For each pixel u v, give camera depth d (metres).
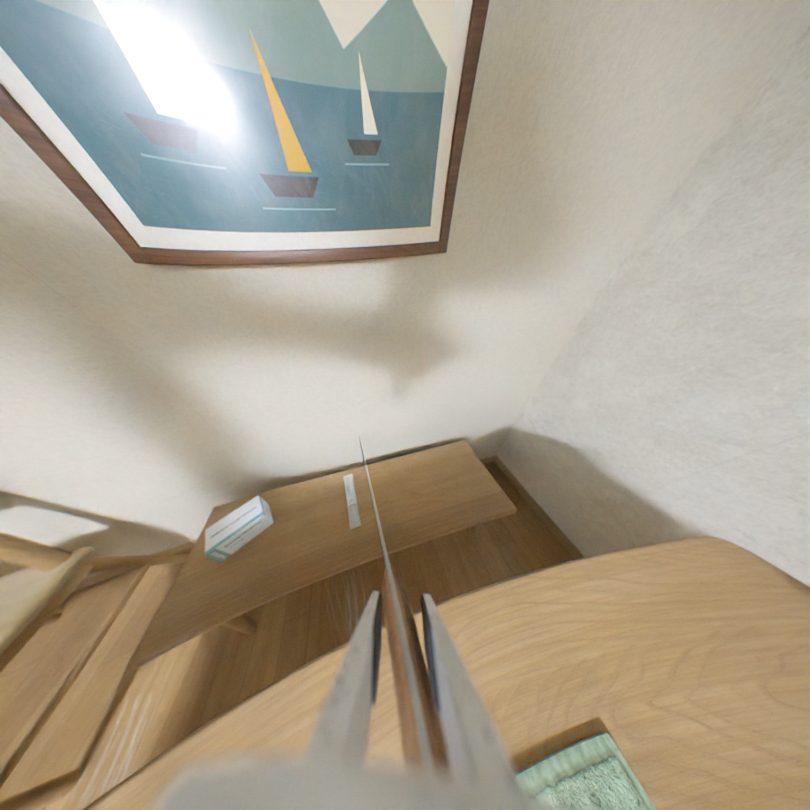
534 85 0.372
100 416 0.535
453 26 0.313
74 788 0.687
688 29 0.399
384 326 0.551
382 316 0.532
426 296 0.528
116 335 0.438
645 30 0.383
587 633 0.320
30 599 0.625
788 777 0.276
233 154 0.321
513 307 0.614
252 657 0.765
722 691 0.302
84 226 0.352
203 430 0.626
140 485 0.706
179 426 0.599
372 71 0.311
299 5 0.282
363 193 0.371
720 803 0.262
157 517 0.832
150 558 0.848
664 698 0.293
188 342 0.469
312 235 0.388
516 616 0.328
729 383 0.502
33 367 0.451
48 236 0.355
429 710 0.090
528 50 0.353
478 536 0.979
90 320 0.418
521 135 0.398
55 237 0.356
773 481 0.495
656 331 0.568
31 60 0.279
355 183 0.362
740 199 0.475
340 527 0.680
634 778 0.260
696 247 0.512
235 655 0.774
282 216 0.365
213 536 0.618
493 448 1.193
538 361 0.796
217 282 0.414
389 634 0.107
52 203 0.338
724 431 0.520
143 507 0.776
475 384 0.794
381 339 0.573
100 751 0.711
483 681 0.290
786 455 0.478
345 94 0.314
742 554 0.398
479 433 1.044
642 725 0.280
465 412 0.897
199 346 0.478
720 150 0.492
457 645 0.309
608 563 0.376
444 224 0.422
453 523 0.670
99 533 0.804
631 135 0.448
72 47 0.277
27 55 0.278
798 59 0.448
